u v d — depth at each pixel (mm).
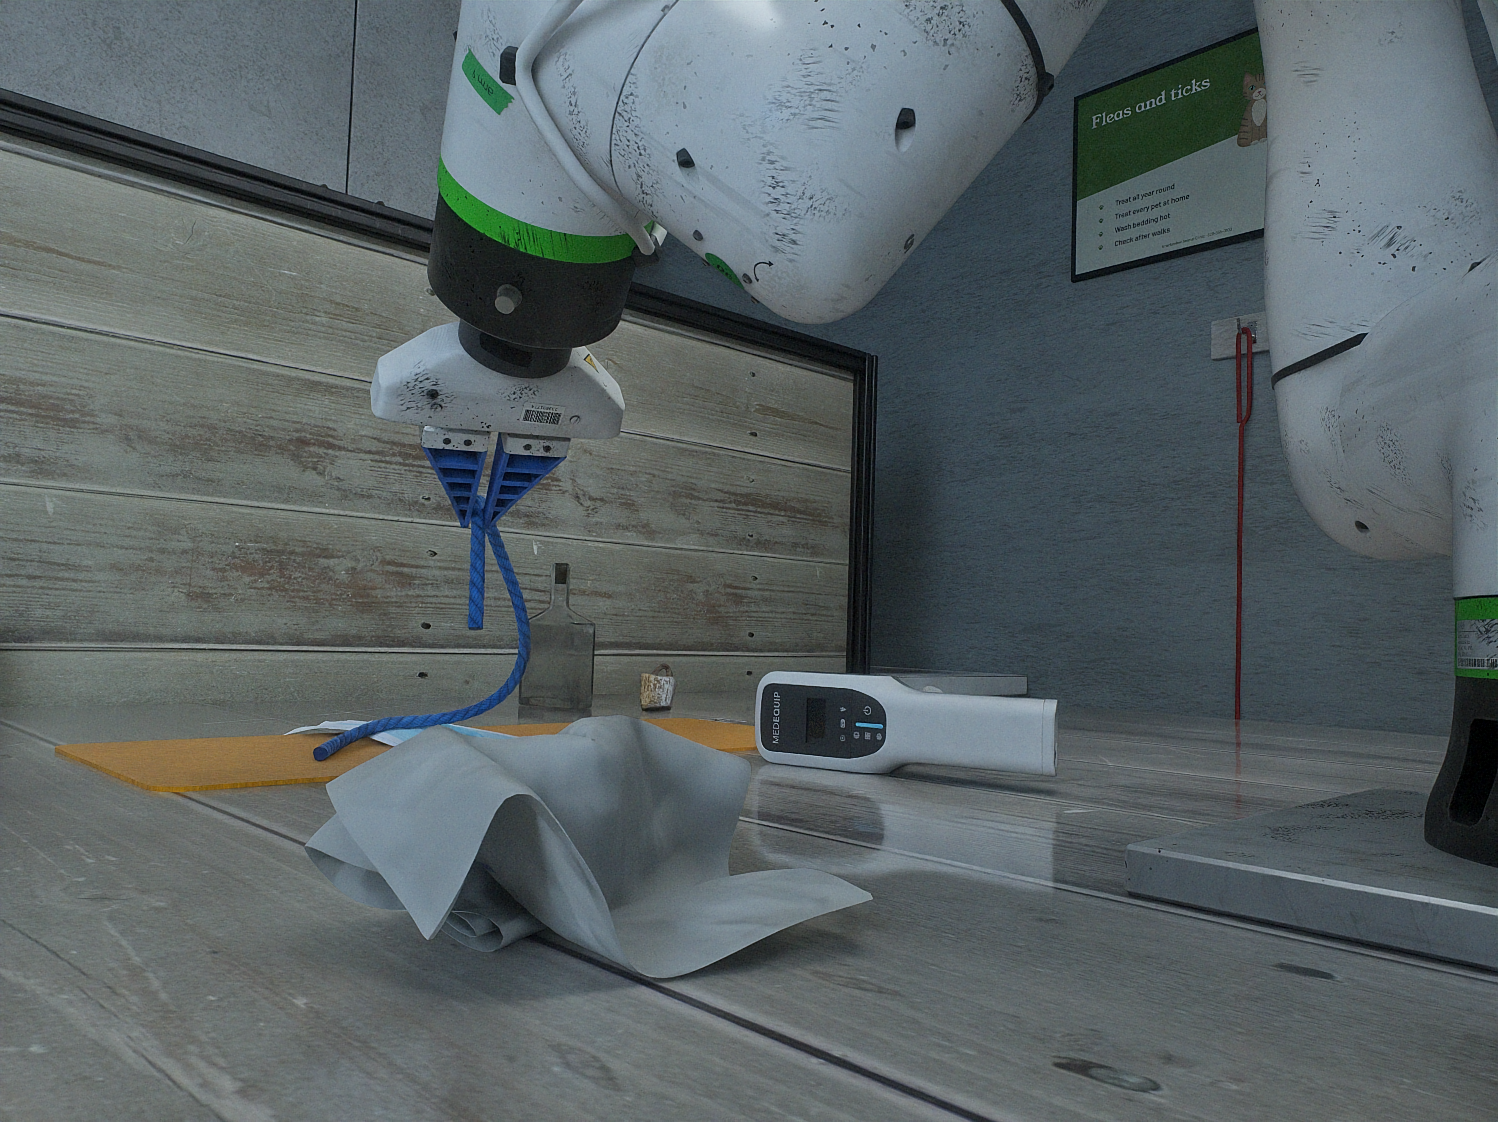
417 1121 203
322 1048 236
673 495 1570
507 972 291
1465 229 538
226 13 1518
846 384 1834
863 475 1816
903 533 2533
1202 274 2038
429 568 1307
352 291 1249
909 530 2520
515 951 310
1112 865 455
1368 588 1794
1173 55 2110
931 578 2464
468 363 576
